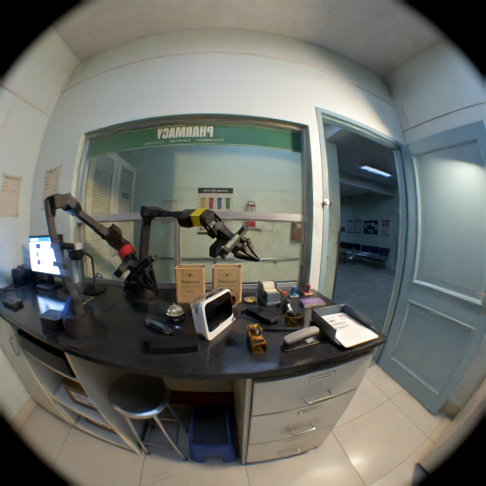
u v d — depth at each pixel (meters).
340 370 0.436
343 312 0.650
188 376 0.355
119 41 0.562
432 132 0.694
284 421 0.441
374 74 0.928
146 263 0.594
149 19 0.439
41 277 0.769
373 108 0.960
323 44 0.796
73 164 0.743
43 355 0.309
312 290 0.979
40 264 0.639
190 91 0.801
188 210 0.607
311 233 0.995
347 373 0.444
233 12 0.537
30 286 0.579
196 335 0.531
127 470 0.263
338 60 0.874
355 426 0.648
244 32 0.755
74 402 0.401
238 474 0.424
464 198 0.511
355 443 0.502
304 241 1.040
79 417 0.441
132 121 0.787
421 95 0.616
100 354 0.341
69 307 0.388
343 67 0.888
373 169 3.656
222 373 0.368
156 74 0.744
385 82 0.948
